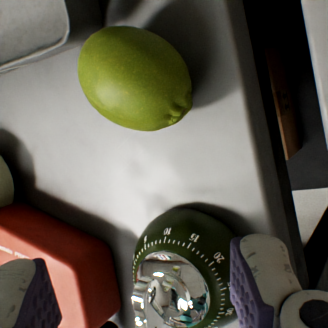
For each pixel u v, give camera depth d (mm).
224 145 265
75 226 349
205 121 268
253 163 259
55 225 343
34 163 355
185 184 286
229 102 257
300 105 878
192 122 272
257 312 87
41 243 316
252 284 92
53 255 306
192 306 255
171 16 262
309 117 875
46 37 311
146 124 236
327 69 225
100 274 319
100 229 335
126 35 225
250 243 102
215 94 260
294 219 414
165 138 285
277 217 273
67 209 348
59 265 303
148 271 266
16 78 341
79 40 268
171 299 257
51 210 358
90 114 312
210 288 251
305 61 853
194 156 278
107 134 309
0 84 352
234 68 250
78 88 312
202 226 265
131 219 317
